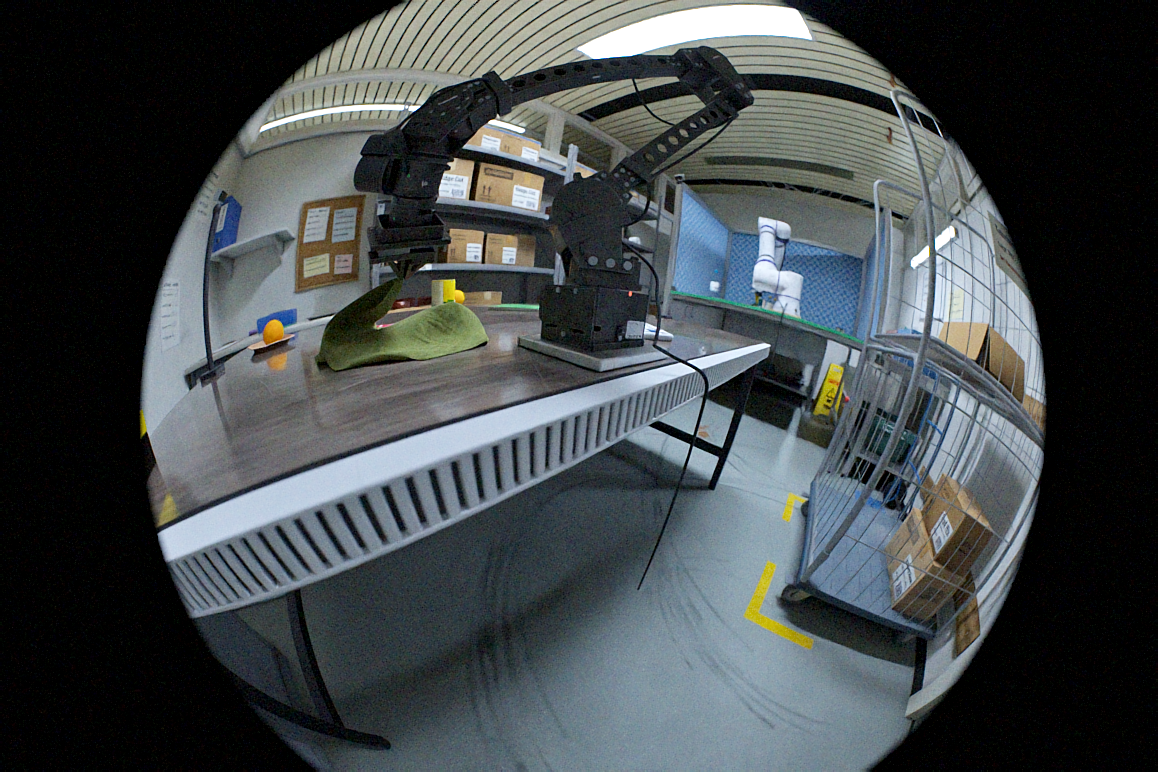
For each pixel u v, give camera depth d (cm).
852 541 67.0
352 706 19.5
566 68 14.7
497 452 14.8
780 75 46.8
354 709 19.0
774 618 60.7
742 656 50.7
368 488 9.1
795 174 164.3
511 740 28.7
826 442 185.8
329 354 22.8
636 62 15.0
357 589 53.6
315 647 28.3
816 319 213.1
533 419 16.5
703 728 32.1
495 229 171.5
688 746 27.7
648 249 235.3
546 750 27.6
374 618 47.8
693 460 148.8
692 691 43.2
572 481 123.7
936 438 76.0
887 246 76.1
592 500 113.4
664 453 153.3
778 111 83.4
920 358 28.3
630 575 80.5
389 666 36.7
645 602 71.1
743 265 252.9
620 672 49.9
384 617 49.6
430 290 157.7
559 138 161.9
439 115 13.6
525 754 25.7
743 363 55.9
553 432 17.3
